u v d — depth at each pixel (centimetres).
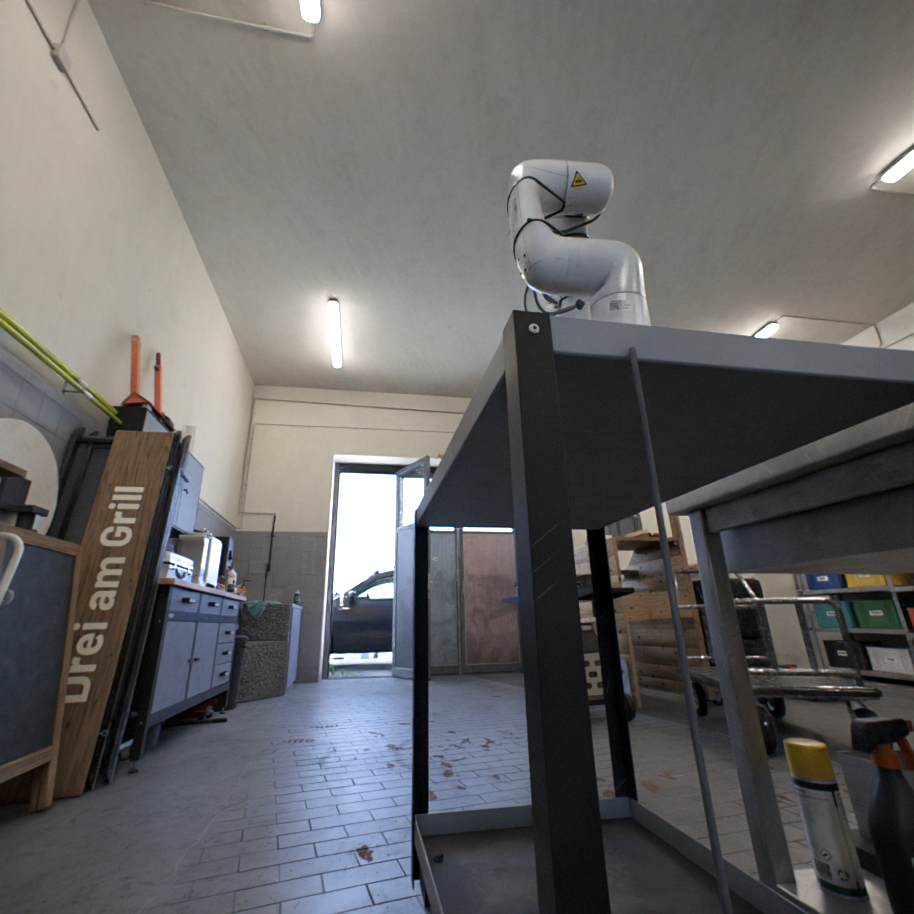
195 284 427.0
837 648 533.2
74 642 213.7
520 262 70.2
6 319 203.2
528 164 76.5
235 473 590.1
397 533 660.9
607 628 117.9
